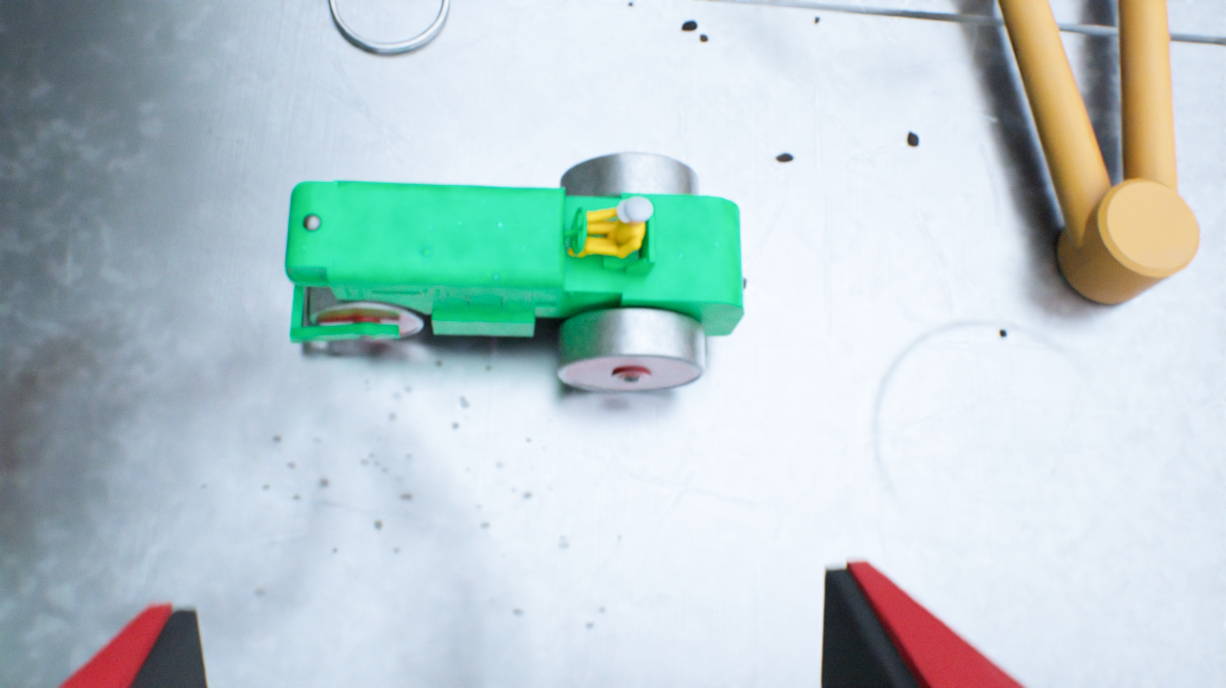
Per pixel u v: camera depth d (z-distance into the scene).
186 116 0.282
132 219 0.273
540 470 0.263
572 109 0.291
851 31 0.306
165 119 0.281
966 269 0.287
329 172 0.281
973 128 0.300
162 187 0.276
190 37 0.289
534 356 0.271
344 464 0.259
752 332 0.277
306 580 0.251
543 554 0.257
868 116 0.298
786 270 0.283
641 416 0.269
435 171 0.283
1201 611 0.266
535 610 0.253
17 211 0.271
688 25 0.301
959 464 0.272
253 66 0.288
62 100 0.280
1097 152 0.282
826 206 0.289
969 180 0.295
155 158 0.278
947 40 0.307
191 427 0.259
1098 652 0.261
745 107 0.296
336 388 0.264
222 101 0.284
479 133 0.287
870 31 0.306
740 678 0.252
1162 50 0.291
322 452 0.260
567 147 0.288
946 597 0.262
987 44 0.308
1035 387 0.279
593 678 0.250
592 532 0.259
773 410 0.272
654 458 0.266
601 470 0.264
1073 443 0.276
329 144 0.283
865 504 0.267
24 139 0.276
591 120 0.291
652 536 0.260
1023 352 0.282
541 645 0.251
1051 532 0.268
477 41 0.295
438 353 0.269
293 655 0.246
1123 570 0.267
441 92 0.290
